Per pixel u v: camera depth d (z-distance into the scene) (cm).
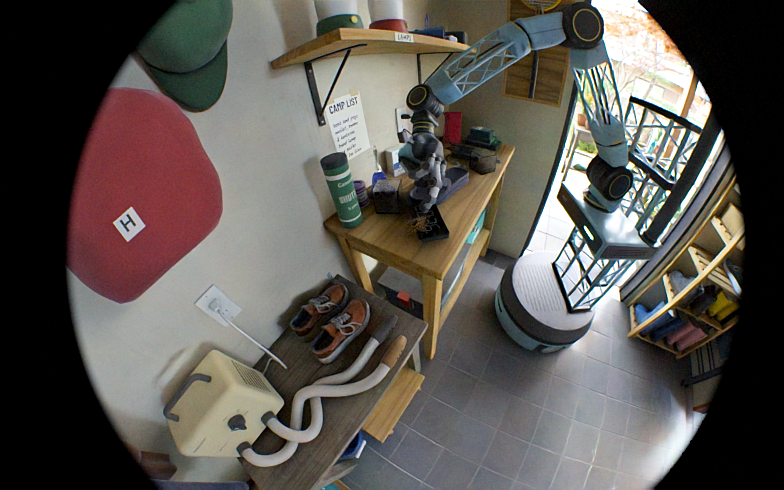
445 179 63.7
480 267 153.6
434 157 47.3
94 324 15.3
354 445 82.8
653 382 73.0
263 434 41.8
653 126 36.3
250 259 47.8
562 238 165.8
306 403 49.0
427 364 110.9
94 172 9.2
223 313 43.4
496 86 86.9
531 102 82.9
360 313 63.3
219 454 28.6
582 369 93.5
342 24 26.3
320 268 72.1
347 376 51.9
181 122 17.9
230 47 23.6
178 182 19.6
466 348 114.8
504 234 147.9
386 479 71.1
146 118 12.9
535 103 82.1
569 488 53.0
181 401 27.8
